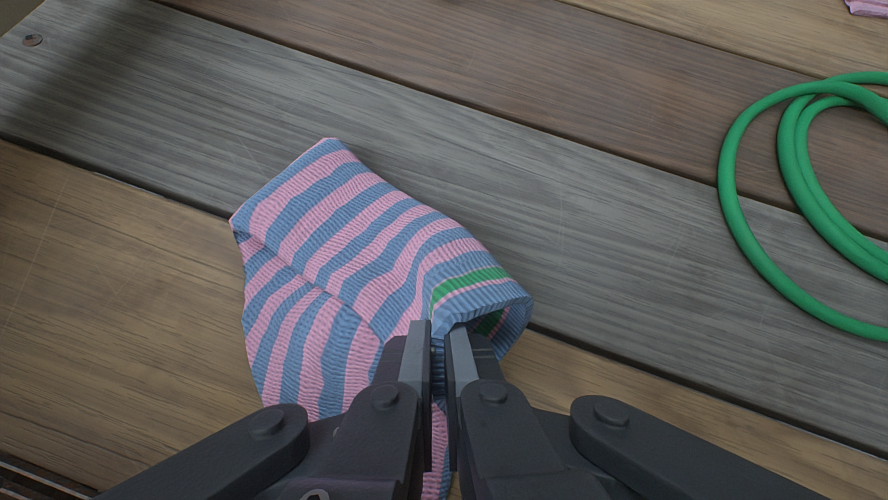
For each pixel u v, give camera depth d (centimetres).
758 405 15.1
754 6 24.8
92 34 19.6
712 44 23.3
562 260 16.7
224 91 18.9
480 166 18.3
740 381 15.2
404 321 10.9
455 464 6.4
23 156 16.6
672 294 16.5
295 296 13.2
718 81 21.8
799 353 15.9
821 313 15.9
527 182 18.2
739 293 16.7
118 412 13.1
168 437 13.0
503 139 19.0
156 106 18.2
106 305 14.5
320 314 11.5
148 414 13.2
